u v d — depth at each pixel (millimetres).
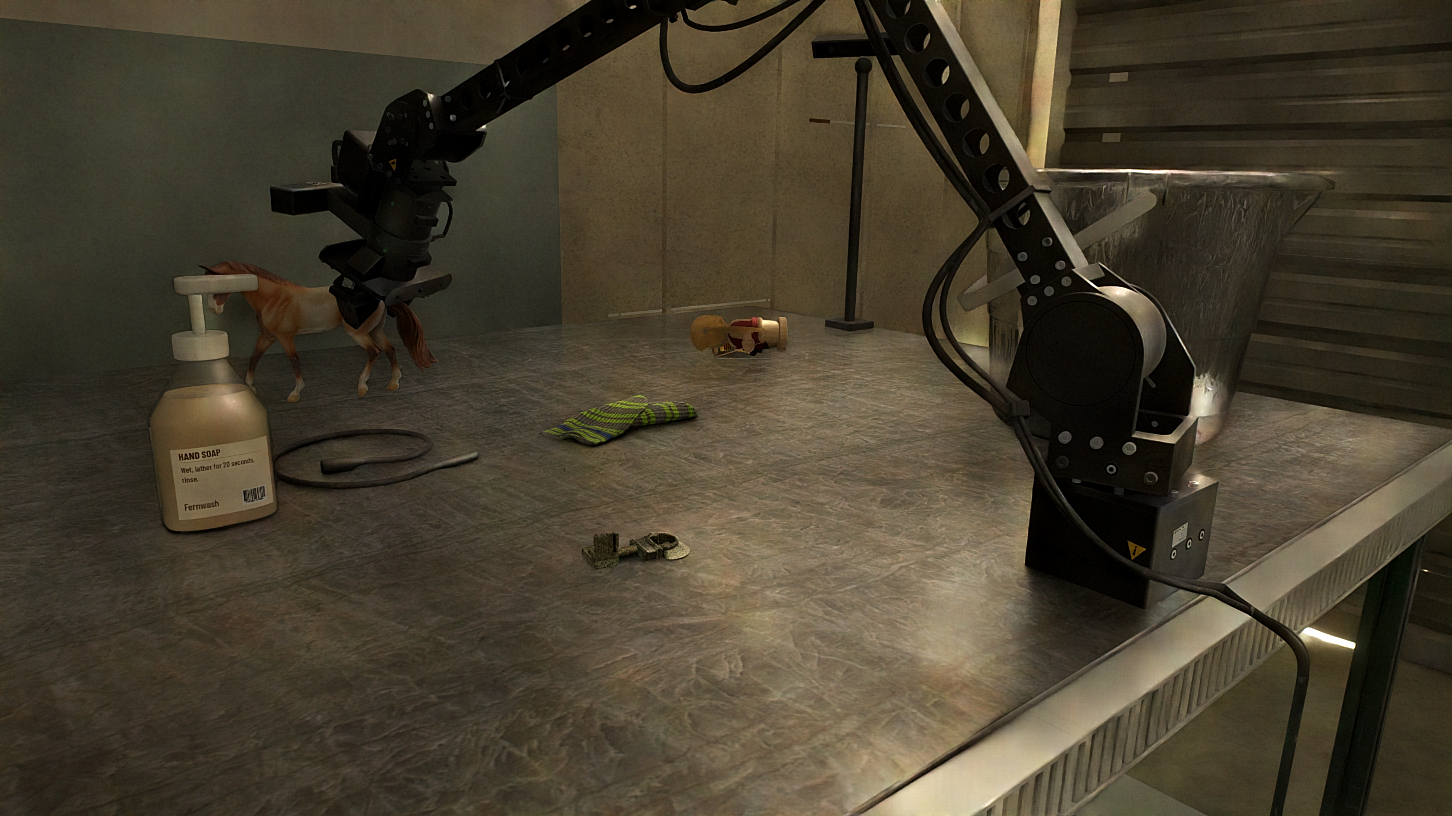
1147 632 548
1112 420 566
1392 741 1846
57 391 1045
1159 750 1801
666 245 1872
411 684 471
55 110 1124
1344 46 2052
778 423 975
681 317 1664
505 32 1470
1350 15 2036
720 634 528
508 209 1535
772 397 1087
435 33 1399
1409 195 2007
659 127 1813
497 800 386
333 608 550
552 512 710
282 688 465
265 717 441
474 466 815
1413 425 1021
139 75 1171
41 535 647
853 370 1246
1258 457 890
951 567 625
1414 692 2026
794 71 2011
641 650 509
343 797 386
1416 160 1986
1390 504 776
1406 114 1987
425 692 464
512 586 583
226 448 650
